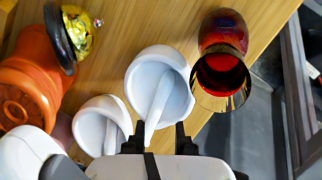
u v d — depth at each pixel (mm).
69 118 578
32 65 443
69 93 552
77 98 554
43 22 484
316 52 1275
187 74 414
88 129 546
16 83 418
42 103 430
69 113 579
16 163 78
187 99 448
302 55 841
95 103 490
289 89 777
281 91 1509
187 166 207
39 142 90
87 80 527
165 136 558
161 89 455
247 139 1275
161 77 461
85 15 425
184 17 430
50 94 451
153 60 411
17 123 457
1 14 454
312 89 1353
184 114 448
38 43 471
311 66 1301
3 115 457
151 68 471
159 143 571
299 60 832
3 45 498
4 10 450
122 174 196
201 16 424
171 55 413
